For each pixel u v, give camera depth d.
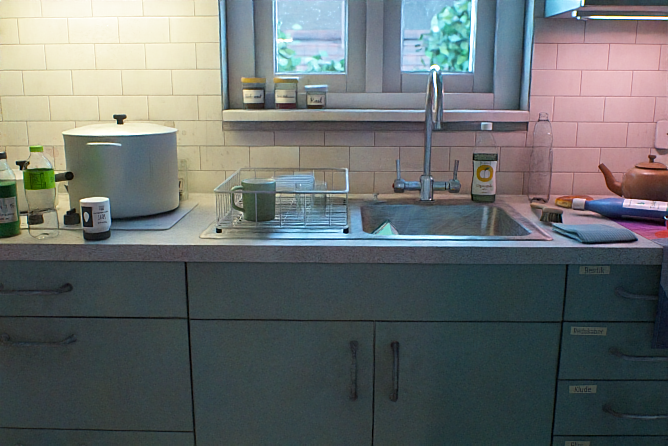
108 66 1.904
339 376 1.485
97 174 1.549
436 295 1.438
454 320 1.450
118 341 1.478
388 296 1.440
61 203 1.815
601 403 1.486
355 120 1.901
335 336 1.464
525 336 1.454
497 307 1.441
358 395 1.495
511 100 1.991
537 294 1.432
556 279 1.424
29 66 1.908
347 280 1.434
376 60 1.974
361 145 1.938
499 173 1.948
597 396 1.483
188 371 1.491
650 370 1.466
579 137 1.919
